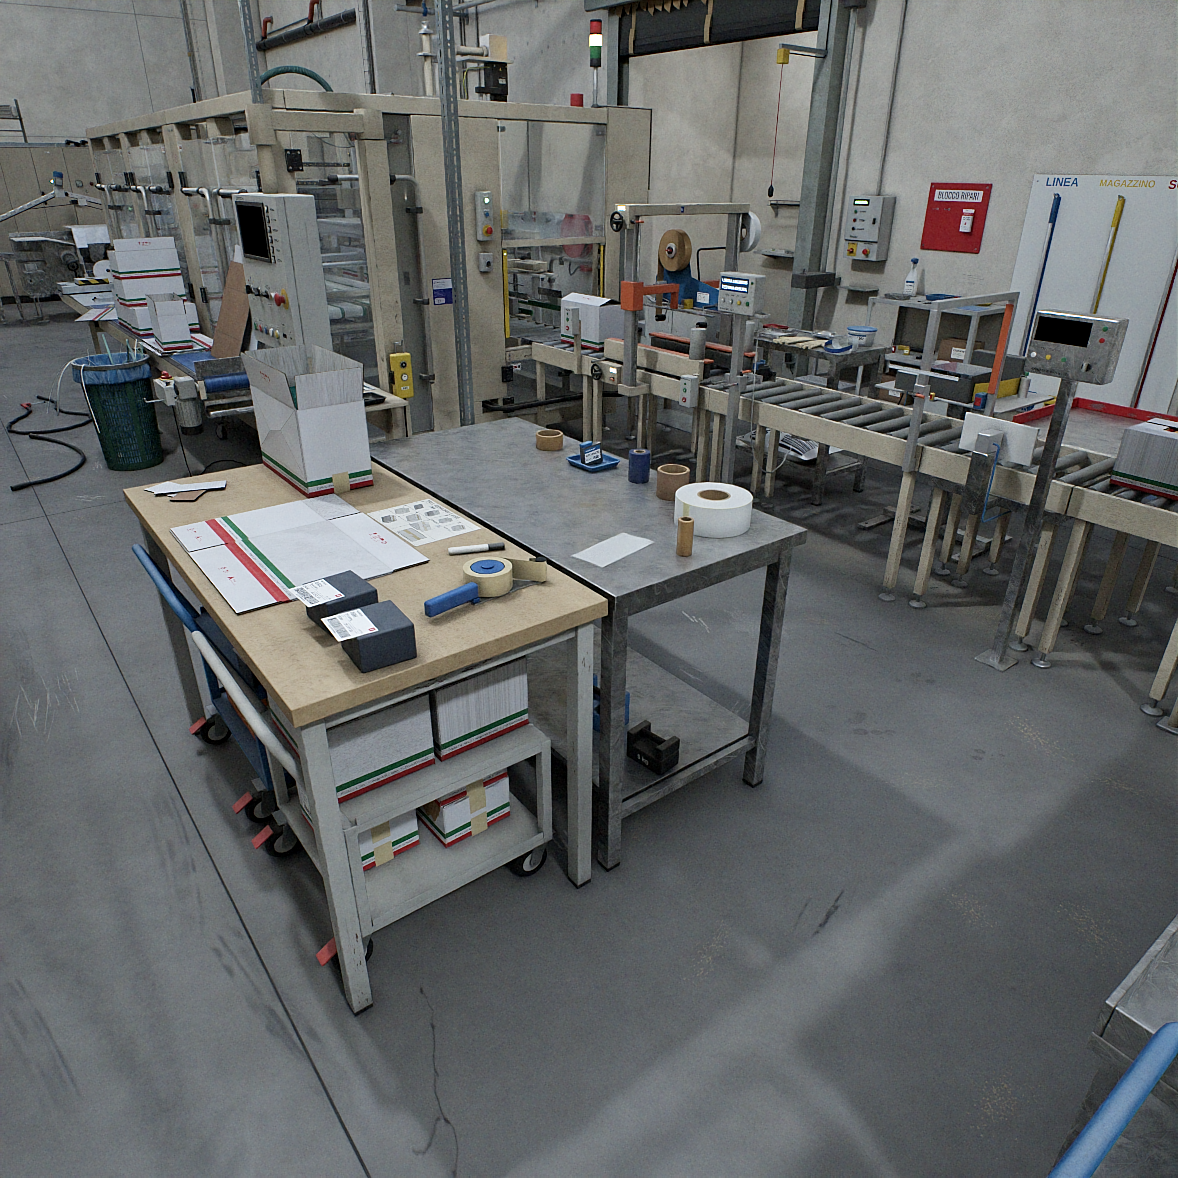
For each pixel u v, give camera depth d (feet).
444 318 16.165
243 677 7.096
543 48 28.614
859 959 6.520
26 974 6.320
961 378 12.532
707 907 6.983
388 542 6.756
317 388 7.336
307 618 5.648
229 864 7.370
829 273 21.448
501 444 9.301
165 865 7.349
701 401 13.902
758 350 29.283
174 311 16.082
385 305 9.711
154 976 6.325
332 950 6.189
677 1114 5.426
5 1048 5.775
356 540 6.790
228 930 6.724
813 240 21.758
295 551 6.584
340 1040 5.875
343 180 13.924
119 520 14.638
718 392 13.539
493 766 6.336
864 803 8.155
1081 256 17.182
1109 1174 4.356
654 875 7.301
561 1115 5.415
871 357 14.901
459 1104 5.474
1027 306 18.314
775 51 28.094
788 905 7.006
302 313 8.603
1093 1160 2.400
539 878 7.260
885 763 8.714
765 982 6.330
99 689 9.846
